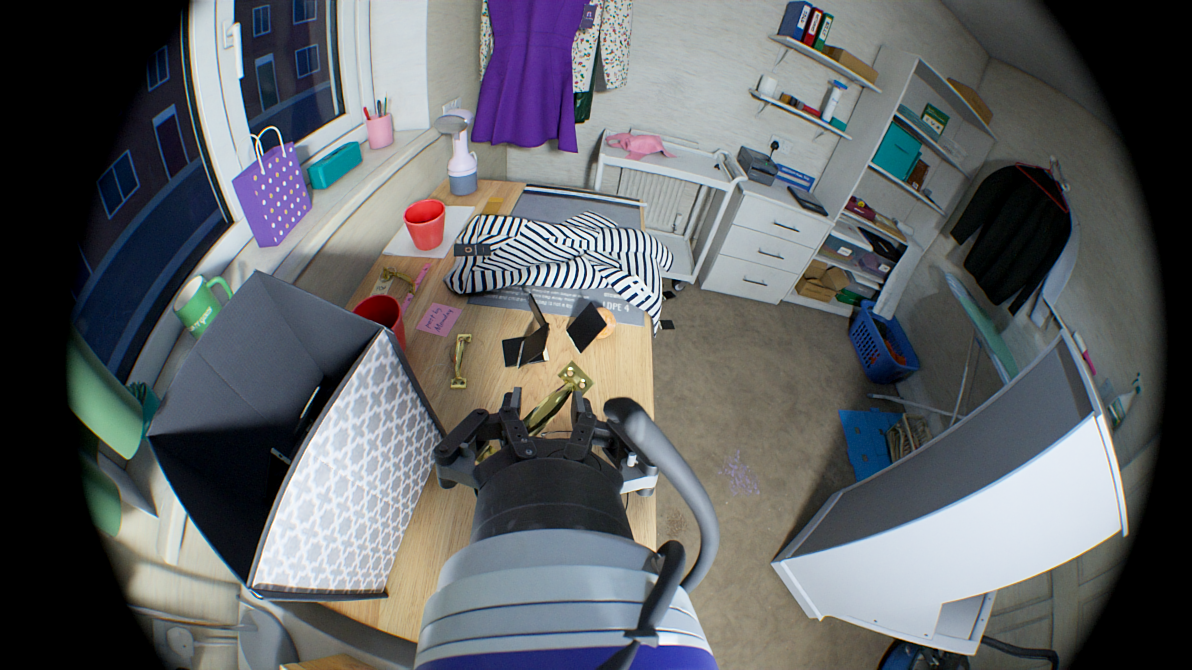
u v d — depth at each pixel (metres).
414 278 0.680
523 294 0.704
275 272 0.385
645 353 0.667
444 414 0.513
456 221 0.828
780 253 1.737
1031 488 0.267
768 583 1.050
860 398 1.731
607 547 0.093
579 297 0.727
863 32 0.916
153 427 0.102
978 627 0.365
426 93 0.725
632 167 1.345
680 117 1.543
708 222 1.977
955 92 0.762
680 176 1.368
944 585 0.452
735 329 1.859
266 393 0.310
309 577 0.172
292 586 0.147
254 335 0.273
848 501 1.104
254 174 0.301
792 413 1.574
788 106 1.256
